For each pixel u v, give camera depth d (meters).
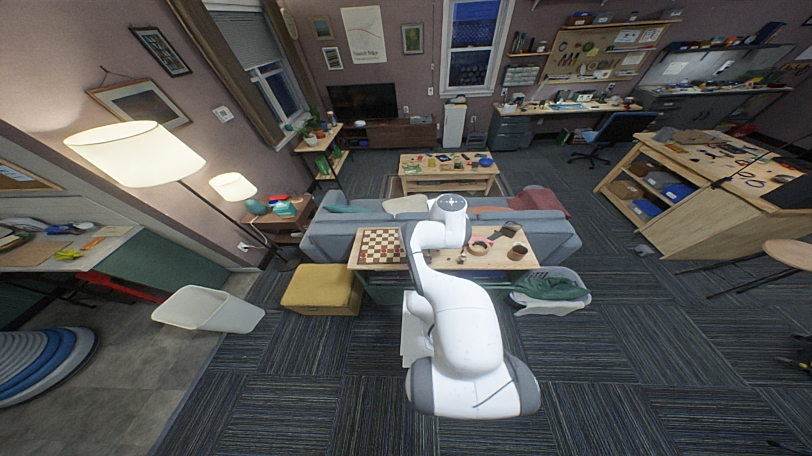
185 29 1.432
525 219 1.437
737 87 2.922
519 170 3.233
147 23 1.266
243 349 1.623
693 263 1.954
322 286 1.550
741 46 2.646
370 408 1.339
